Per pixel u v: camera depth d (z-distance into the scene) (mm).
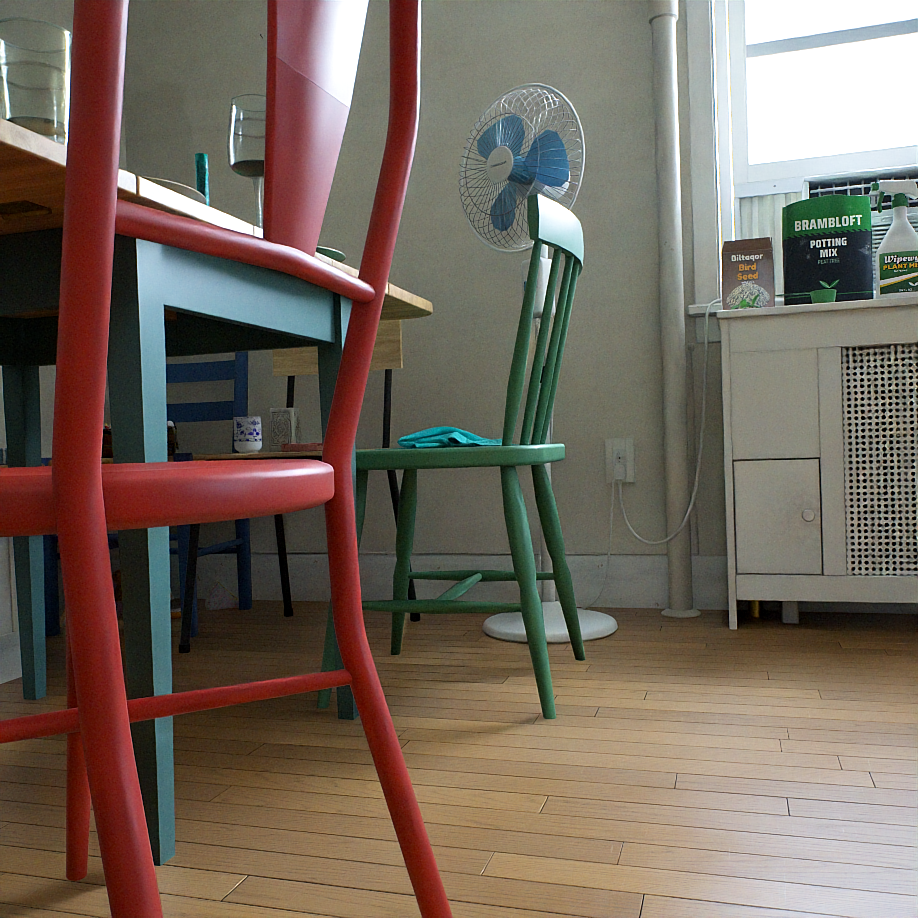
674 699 1586
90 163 477
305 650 2068
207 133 2787
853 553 2059
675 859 990
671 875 955
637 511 2433
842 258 2139
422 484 2612
